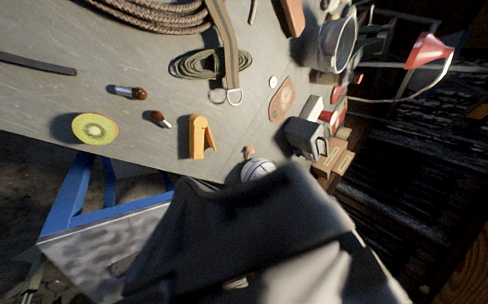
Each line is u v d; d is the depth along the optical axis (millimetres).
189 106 303
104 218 272
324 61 401
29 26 131
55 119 179
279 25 357
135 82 223
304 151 654
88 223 252
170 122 292
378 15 1239
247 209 51
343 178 1395
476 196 853
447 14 954
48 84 161
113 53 190
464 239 791
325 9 419
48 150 700
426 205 994
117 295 364
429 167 1052
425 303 794
